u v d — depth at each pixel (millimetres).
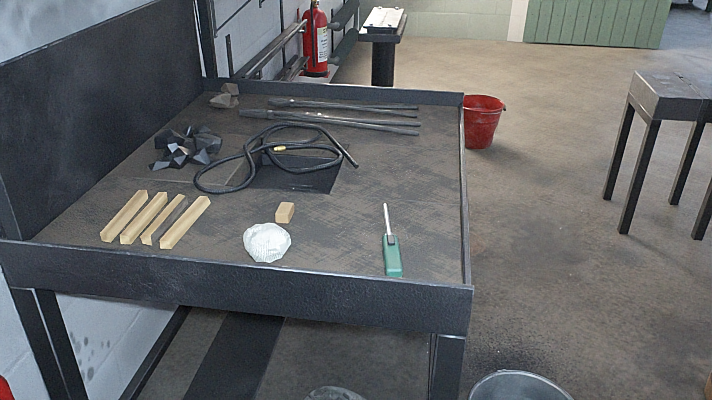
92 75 1227
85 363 1452
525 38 5546
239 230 1109
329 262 1021
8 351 1172
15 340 1190
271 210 1177
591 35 5442
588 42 5477
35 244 984
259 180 1474
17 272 1023
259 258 1008
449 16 5618
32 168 1065
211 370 1522
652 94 2327
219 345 1603
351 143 1483
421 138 1513
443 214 1171
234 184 1337
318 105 1688
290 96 1790
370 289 921
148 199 1211
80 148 1206
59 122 1131
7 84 986
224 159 1363
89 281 1007
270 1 2753
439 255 1044
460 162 1379
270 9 2764
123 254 964
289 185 1452
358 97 1763
